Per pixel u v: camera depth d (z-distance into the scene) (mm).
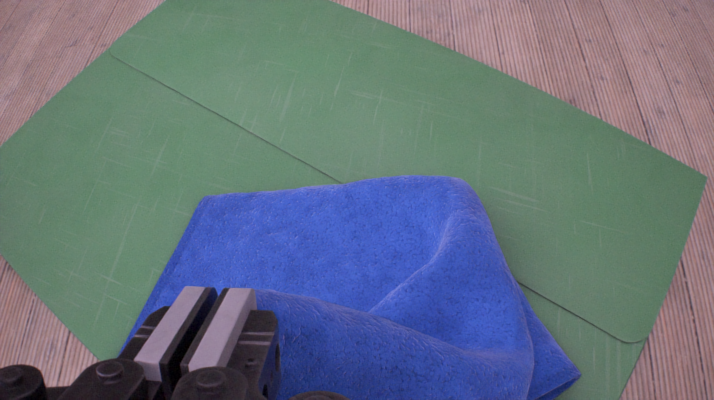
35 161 303
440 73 318
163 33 354
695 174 271
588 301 238
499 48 339
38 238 273
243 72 327
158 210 278
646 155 280
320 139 296
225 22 355
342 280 239
